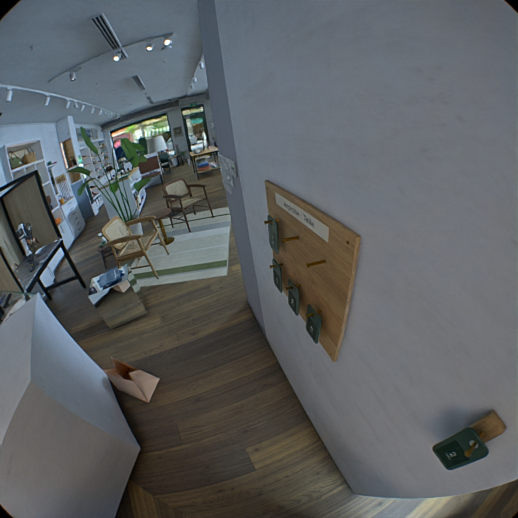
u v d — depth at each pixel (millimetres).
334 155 357
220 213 3818
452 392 213
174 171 8387
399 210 267
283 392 1325
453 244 197
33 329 655
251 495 770
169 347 1701
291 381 1308
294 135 453
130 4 828
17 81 804
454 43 78
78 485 401
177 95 7165
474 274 175
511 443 77
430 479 222
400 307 313
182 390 1379
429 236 230
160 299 2201
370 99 230
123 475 715
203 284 2329
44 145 3139
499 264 139
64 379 707
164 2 1034
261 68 453
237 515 657
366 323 417
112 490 580
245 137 760
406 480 303
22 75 787
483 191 139
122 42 1605
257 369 1491
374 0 112
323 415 862
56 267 3126
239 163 945
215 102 1011
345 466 736
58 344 863
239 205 1195
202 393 1359
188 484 816
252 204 950
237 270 2460
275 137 542
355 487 659
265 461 950
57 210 3492
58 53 962
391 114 212
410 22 102
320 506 665
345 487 736
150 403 1282
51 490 237
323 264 503
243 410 1244
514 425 87
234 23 453
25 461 217
